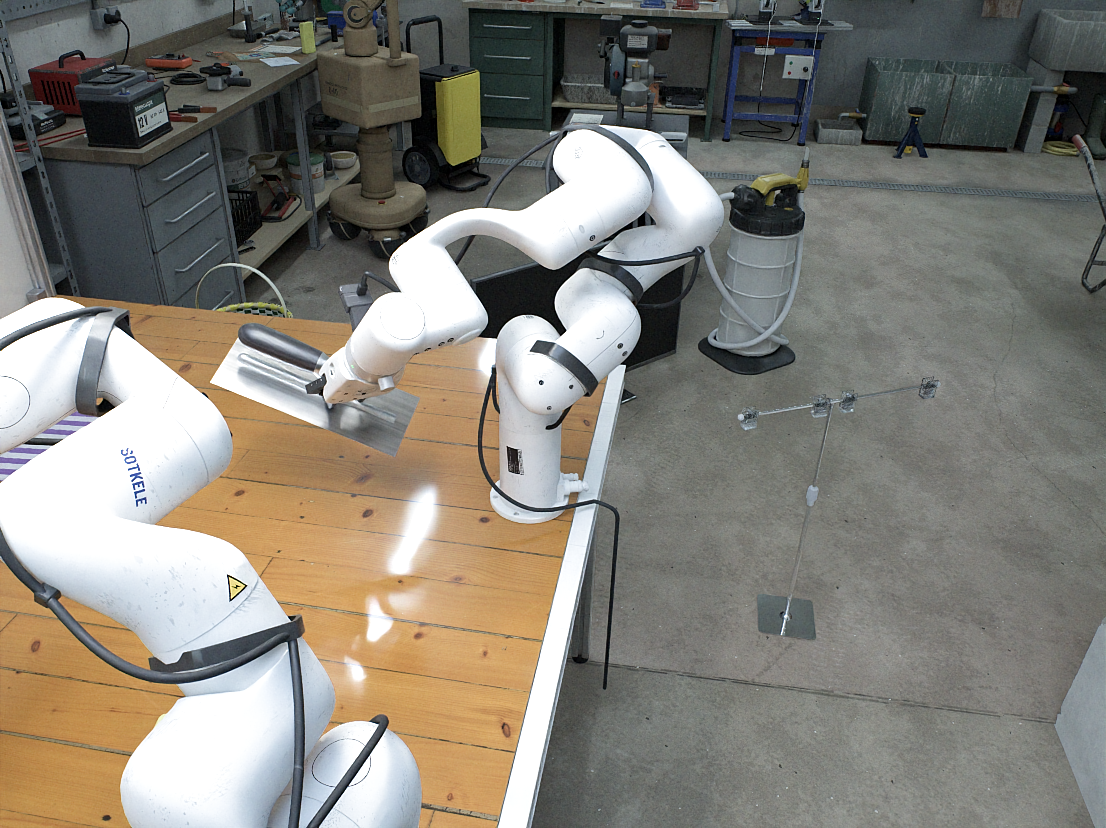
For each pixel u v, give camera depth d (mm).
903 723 2174
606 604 2494
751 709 2200
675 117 4531
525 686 1133
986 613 2493
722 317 3647
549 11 6079
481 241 4738
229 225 3663
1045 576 2626
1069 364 3718
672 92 6789
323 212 5058
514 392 1251
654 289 3356
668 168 1192
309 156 4393
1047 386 3561
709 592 2542
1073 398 3486
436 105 5167
